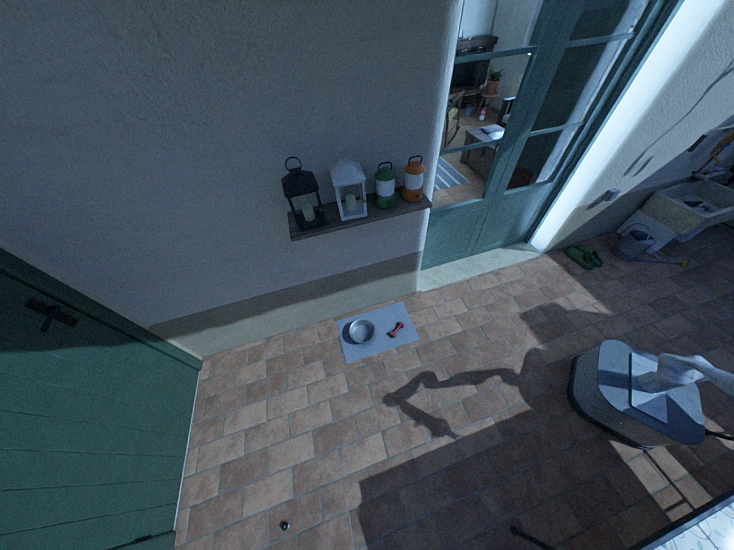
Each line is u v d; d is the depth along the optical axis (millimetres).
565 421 1504
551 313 1980
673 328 1846
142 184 921
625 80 1450
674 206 2051
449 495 1314
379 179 1066
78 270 1088
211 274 1334
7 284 897
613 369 1406
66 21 611
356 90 912
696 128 1712
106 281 1170
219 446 1513
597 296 2060
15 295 911
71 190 867
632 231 2249
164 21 658
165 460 1342
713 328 1830
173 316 1479
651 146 1704
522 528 1224
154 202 980
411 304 2105
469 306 2062
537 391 1617
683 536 701
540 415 1529
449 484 1343
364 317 2042
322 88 875
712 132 1806
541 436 1460
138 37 664
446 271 2316
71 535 885
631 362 1419
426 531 1233
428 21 830
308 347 1901
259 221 1188
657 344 1775
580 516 1238
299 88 855
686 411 1257
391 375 1733
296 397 1672
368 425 1543
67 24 615
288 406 1638
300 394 1683
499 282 2210
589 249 2297
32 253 978
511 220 2186
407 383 1693
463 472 1372
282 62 792
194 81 761
